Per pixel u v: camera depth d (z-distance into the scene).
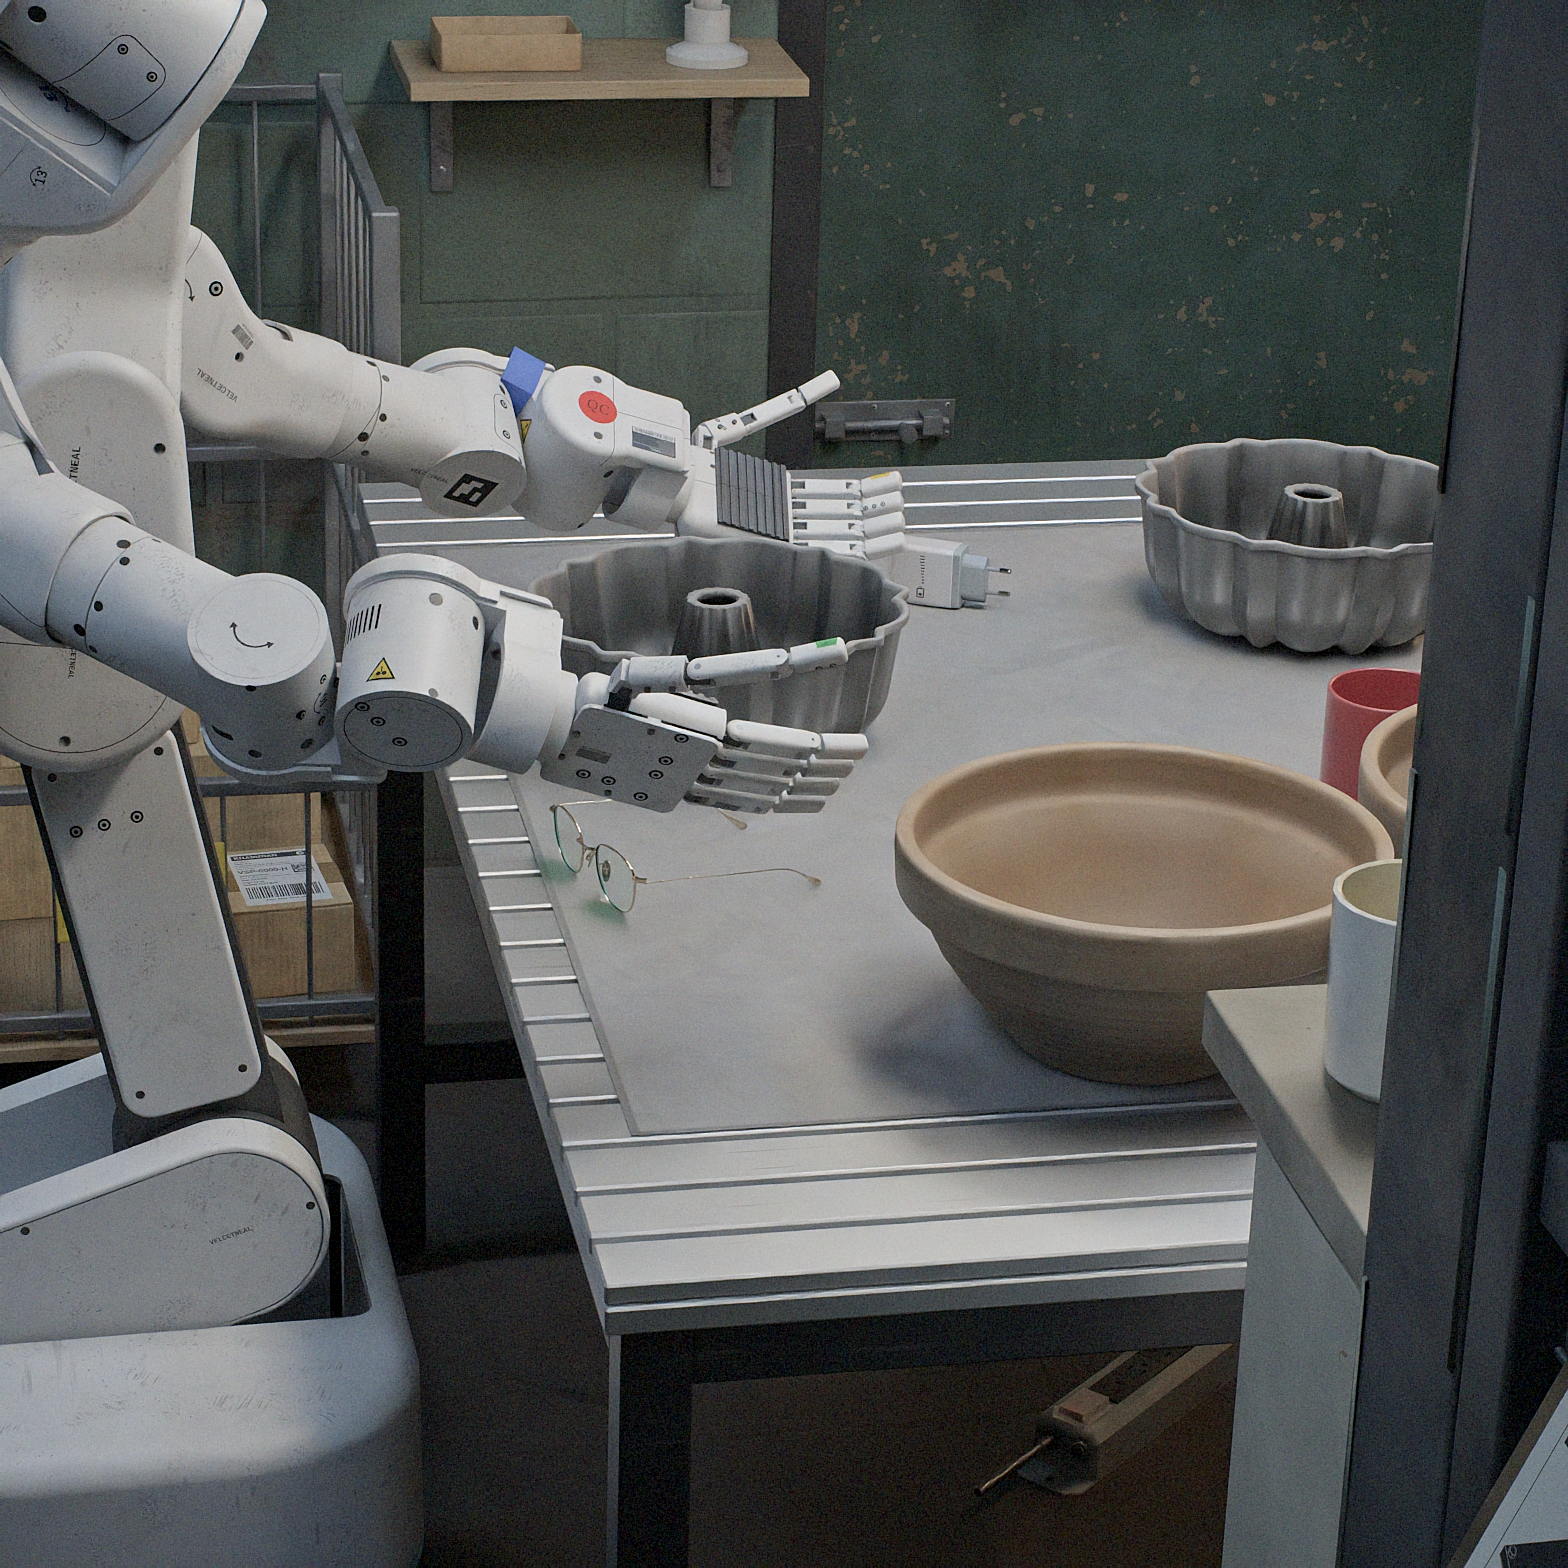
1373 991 1.893
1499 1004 1.366
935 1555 3.148
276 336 2.780
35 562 2.249
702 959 2.467
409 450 2.839
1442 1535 1.446
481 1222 3.615
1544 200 1.290
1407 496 3.118
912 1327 2.153
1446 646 1.397
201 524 4.134
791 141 4.097
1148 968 2.219
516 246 4.087
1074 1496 3.233
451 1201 3.649
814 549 2.870
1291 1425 1.921
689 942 2.489
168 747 2.570
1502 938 1.357
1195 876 2.456
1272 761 2.795
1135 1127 2.284
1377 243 4.471
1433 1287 1.439
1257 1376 1.971
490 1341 3.424
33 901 3.928
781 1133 2.268
